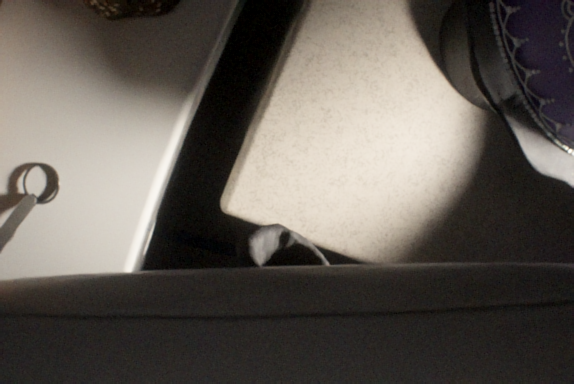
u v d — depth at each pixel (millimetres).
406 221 443
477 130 449
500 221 463
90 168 331
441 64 436
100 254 338
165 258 1308
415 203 443
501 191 460
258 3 1290
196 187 1307
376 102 427
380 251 441
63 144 325
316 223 427
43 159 323
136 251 346
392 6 422
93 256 337
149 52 331
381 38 423
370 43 422
